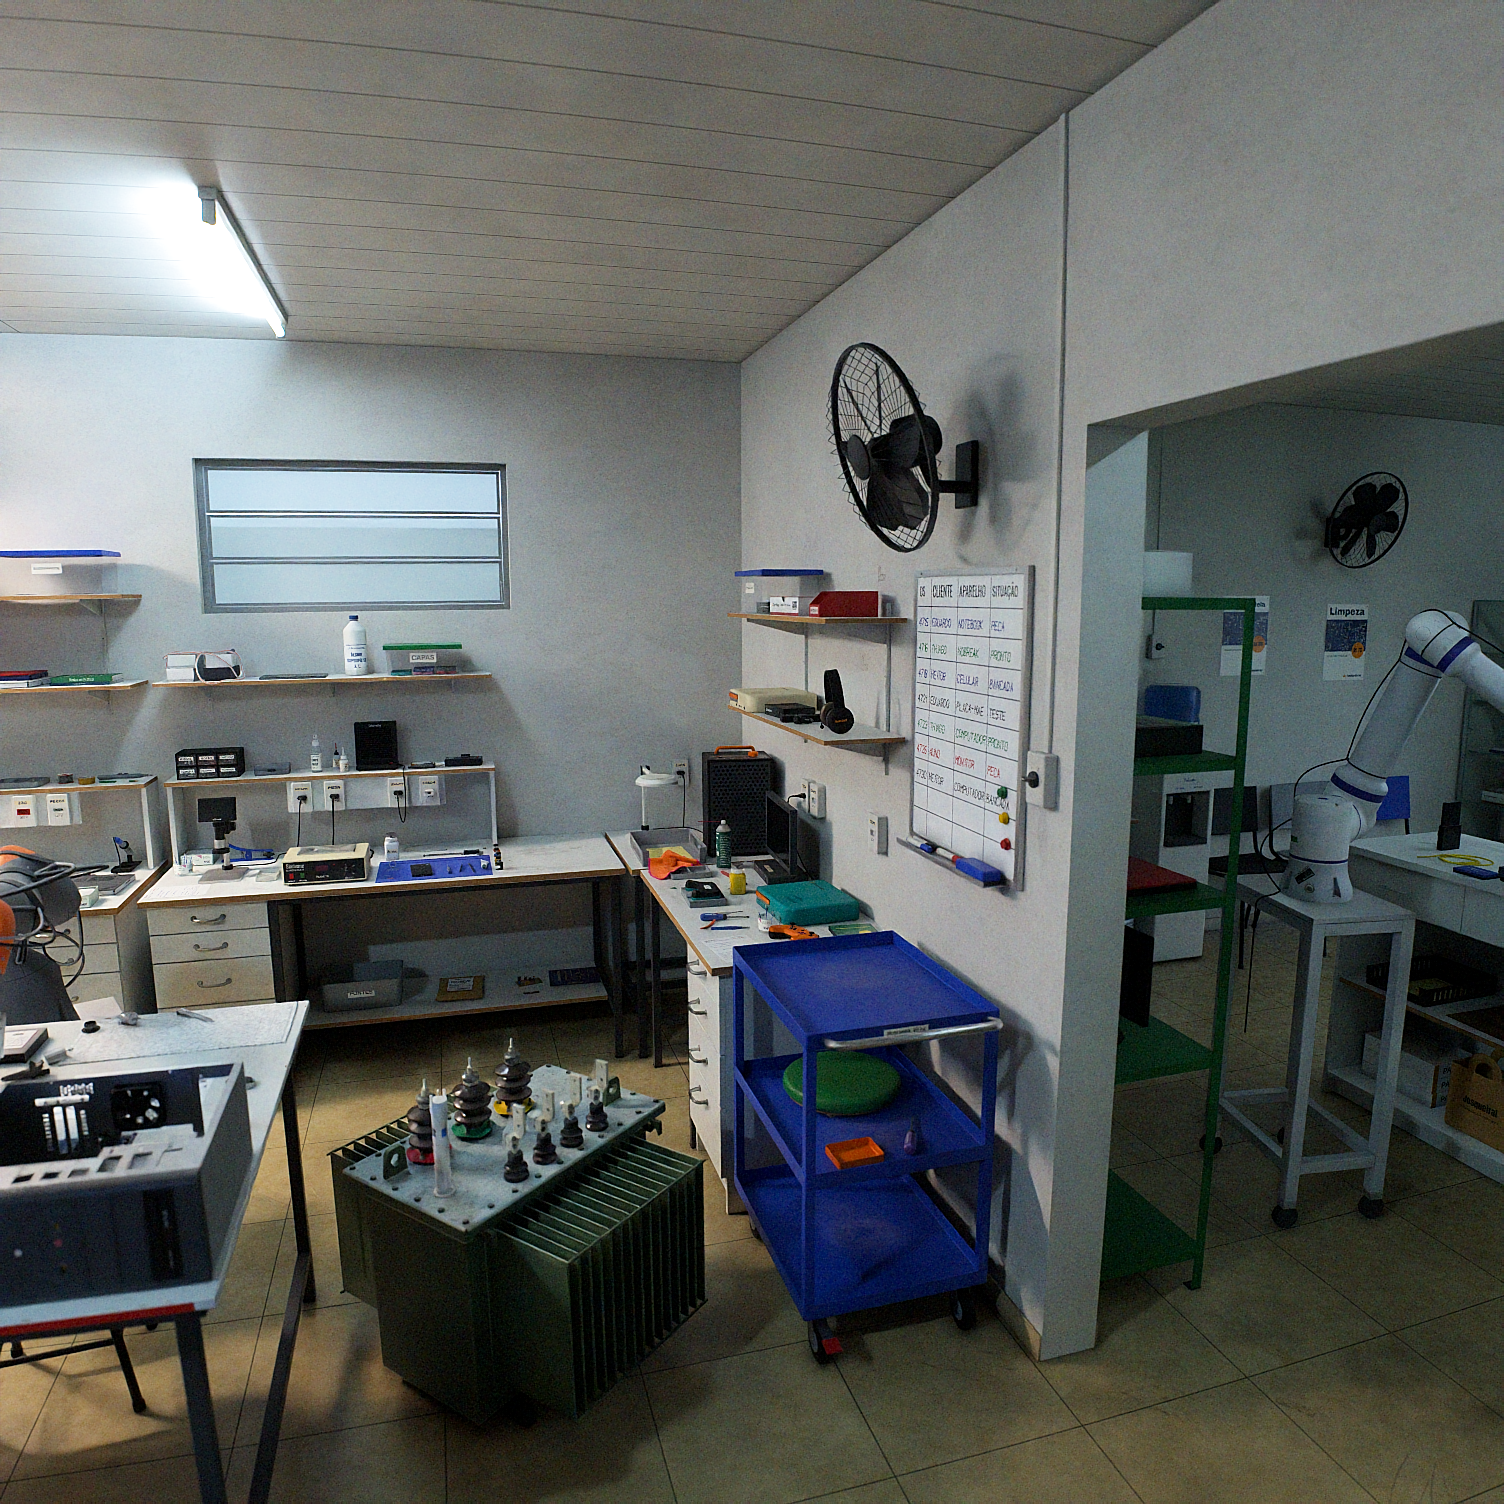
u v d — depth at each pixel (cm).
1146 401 192.1
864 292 315.7
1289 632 550.8
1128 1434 219.6
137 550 391.3
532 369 423.3
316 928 430.7
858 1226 276.7
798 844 402.0
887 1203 287.4
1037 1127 241.4
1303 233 153.6
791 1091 272.7
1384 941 372.7
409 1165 230.4
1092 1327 246.1
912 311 284.7
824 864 374.7
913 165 237.6
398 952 441.8
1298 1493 201.9
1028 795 233.2
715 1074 303.0
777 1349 248.4
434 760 434.8
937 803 282.2
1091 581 216.0
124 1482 204.0
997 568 244.9
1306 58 150.0
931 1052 295.4
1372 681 572.5
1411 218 135.5
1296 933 556.1
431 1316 222.7
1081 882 226.0
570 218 271.4
